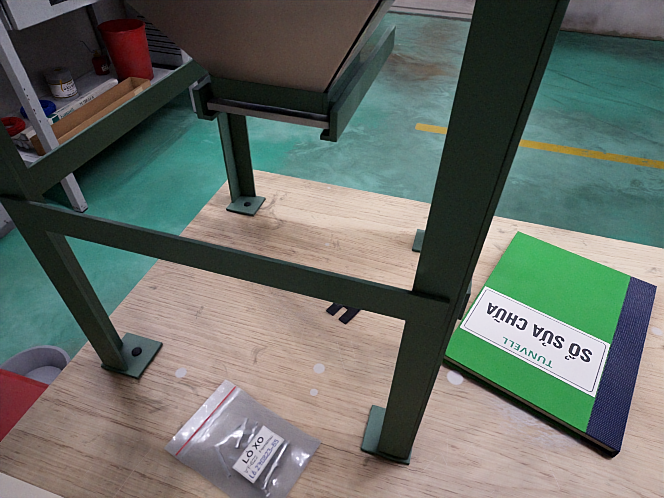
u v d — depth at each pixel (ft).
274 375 1.251
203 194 6.274
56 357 4.131
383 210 1.824
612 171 6.939
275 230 1.717
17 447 1.090
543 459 1.094
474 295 1.489
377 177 6.682
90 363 1.267
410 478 1.055
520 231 1.742
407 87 9.181
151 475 1.048
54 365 4.172
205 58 0.834
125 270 5.143
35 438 1.107
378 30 11.947
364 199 1.878
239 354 1.300
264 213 1.794
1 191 0.822
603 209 6.201
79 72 7.477
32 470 1.051
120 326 1.365
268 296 1.467
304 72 0.793
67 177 5.523
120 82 6.738
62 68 6.684
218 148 7.216
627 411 1.148
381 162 6.999
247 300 1.453
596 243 1.698
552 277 1.501
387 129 7.813
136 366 1.248
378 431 1.124
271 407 1.180
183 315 1.402
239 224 1.739
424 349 0.757
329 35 0.686
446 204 0.547
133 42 6.824
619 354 1.277
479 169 0.502
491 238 1.707
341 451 1.098
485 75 0.433
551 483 1.053
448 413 1.177
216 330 1.361
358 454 1.094
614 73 9.988
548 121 8.166
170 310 1.415
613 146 7.526
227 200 1.853
